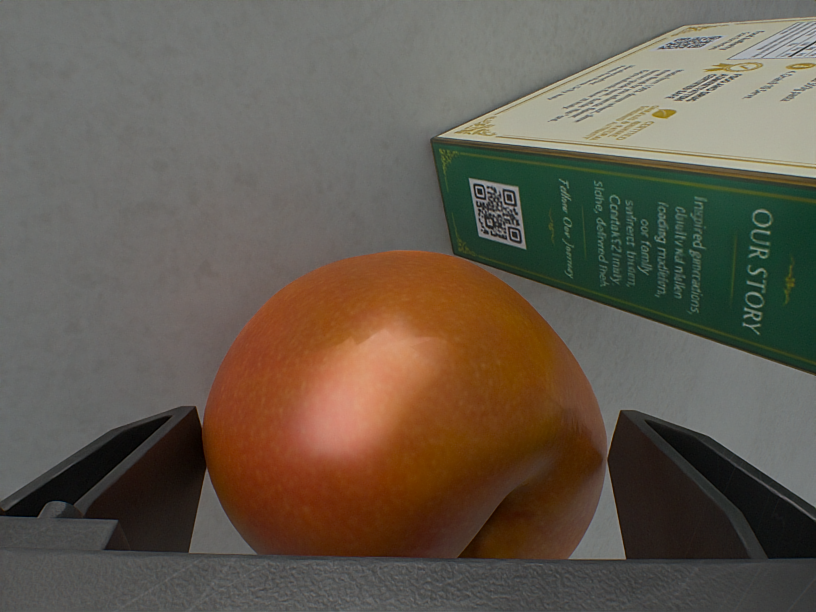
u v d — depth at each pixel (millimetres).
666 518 91
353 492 87
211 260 132
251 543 102
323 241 149
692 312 117
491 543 112
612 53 195
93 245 116
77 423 125
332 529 88
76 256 115
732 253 104
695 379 316
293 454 91
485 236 159
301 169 139
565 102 157
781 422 440
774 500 89
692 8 215
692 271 112
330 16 132
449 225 170
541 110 156
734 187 97
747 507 94
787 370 411
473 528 97
